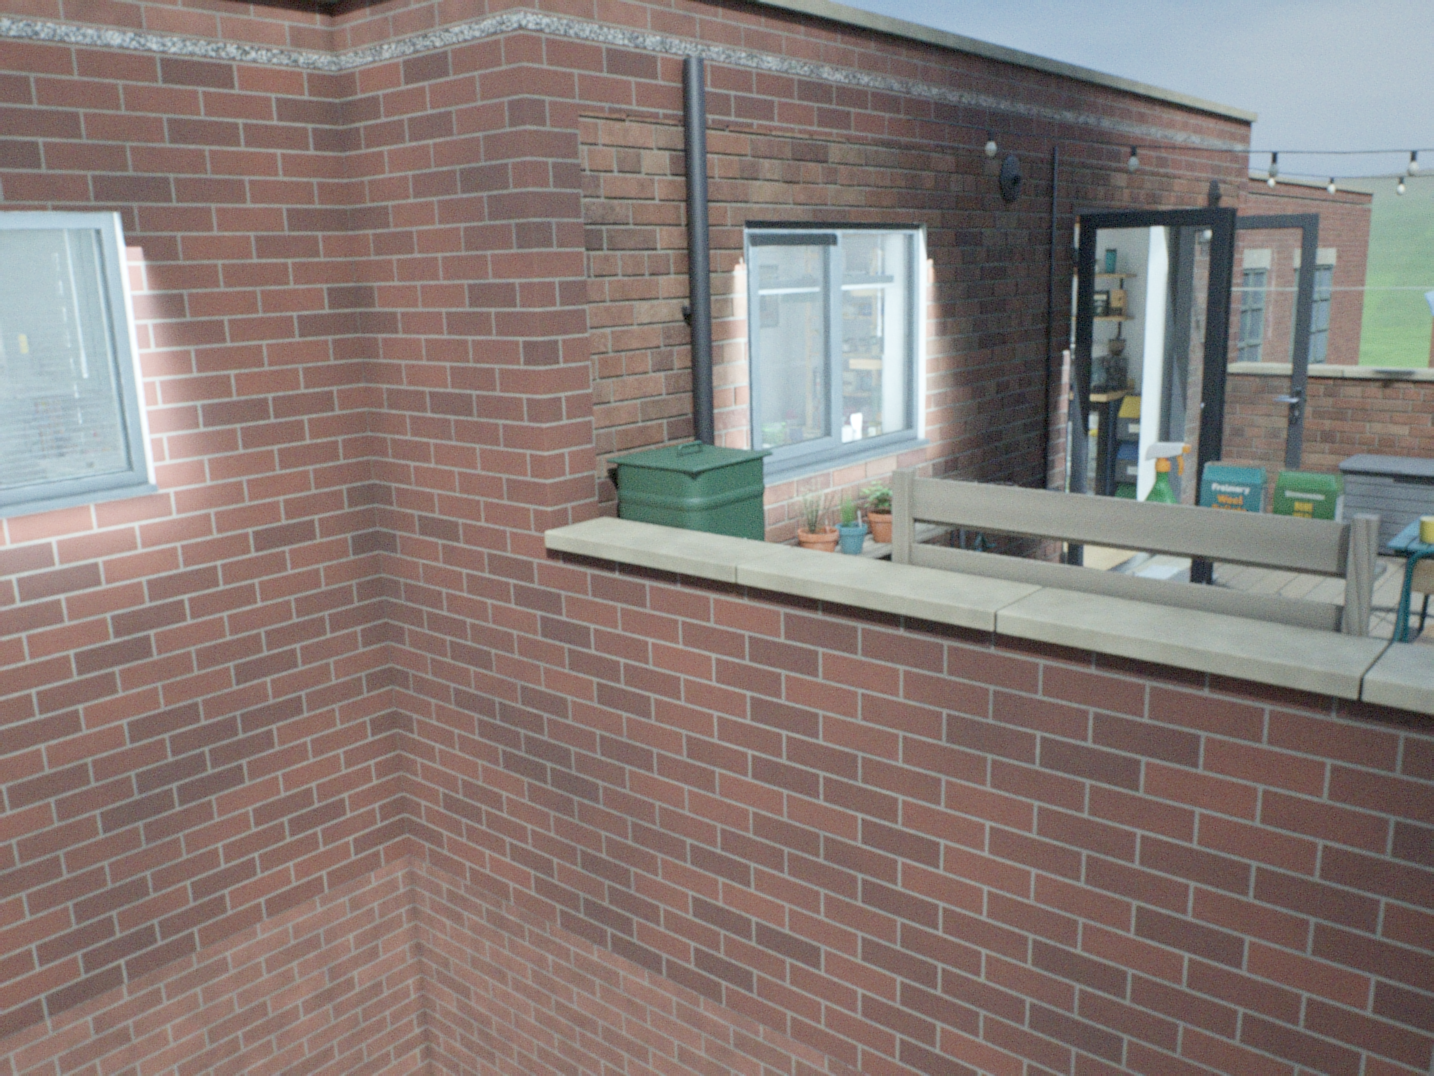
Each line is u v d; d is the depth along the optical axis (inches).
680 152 148.86
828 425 182.68
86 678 135.56
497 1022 167.85
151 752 142.55
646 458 143.08
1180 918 98.08
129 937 143.20
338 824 164.26
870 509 192.57
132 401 136.62
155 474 138.76
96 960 140.39
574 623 140.33
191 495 142.42
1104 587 106.50
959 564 115.69
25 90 122.97
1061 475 247.28
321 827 162.21
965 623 104.64
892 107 182.95
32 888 133.72
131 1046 145.02
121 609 137.68
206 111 137.83
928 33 185.93
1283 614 96.89
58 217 127.98
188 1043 150.85
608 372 143.89
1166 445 103.22
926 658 109.40
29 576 129.47
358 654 163.34
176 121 135.34
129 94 131.00
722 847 131.51
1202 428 227.95
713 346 158.02
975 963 112.41
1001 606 103.96
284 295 148.33
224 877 151.96
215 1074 154.33
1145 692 96.33
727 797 129.50
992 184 209.89
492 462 144.40
